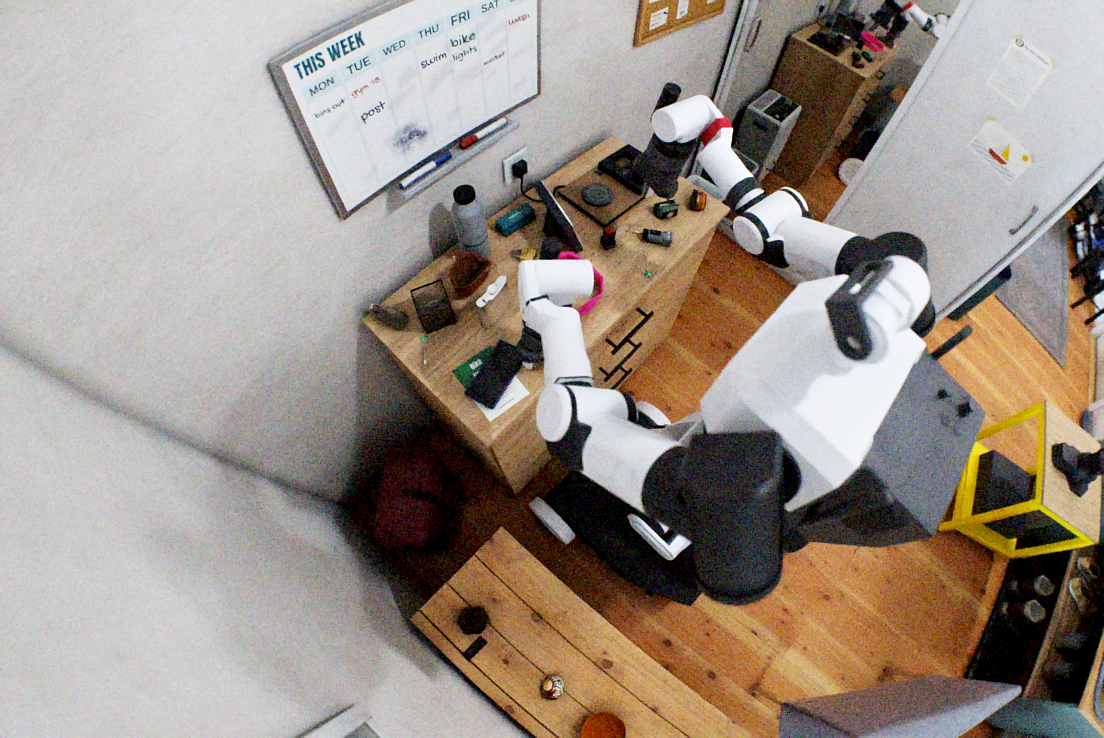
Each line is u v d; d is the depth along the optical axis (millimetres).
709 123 790
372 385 1293
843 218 1734
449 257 1123
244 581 630
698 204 1202
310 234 778
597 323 1065
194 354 706
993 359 2117
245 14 407
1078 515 1111
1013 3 683
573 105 1129
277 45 479
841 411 435
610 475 529
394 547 1620
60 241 375
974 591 1592
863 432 426
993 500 1524
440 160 867
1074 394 2069
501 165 1092
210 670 391
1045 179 963
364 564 1282
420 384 1197
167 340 635
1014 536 1500
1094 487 1157
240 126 524
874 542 474
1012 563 1636
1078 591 1139
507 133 933
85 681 215
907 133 1269
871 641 1523
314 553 1013
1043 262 2542
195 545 573
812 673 1478
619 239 1170
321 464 1322
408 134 789
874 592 1608
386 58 629
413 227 1003
